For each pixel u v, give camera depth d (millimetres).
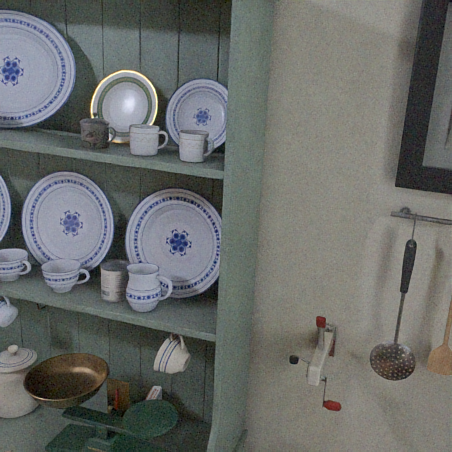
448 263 1126
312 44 1077
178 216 1212
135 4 1110
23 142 1063
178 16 1094
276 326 1277
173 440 1289
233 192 981
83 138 1057
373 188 1125
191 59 1111
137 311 1131
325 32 1064
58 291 1184
